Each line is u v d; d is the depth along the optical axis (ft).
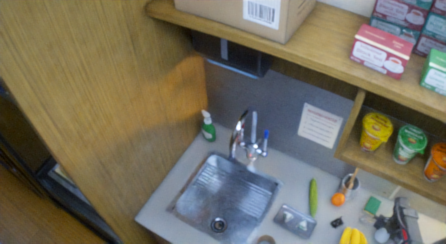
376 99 3.509
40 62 2.306
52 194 7.068
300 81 3.960
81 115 2.942
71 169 3.080
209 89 5.052
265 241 4.348
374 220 4.408
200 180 5.082
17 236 7.517
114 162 3.697
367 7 2.817
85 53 2.691
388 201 4.568
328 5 3.005
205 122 5.118
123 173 3.949
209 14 2.852
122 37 3.024
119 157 3.750
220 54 3.777
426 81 2.258
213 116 5.526
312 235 4.354
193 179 4.991
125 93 3.407
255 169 5.040
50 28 2.263
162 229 4.519
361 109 3.638
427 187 2.979
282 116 4.603
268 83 4.285
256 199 5.340
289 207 4.609
